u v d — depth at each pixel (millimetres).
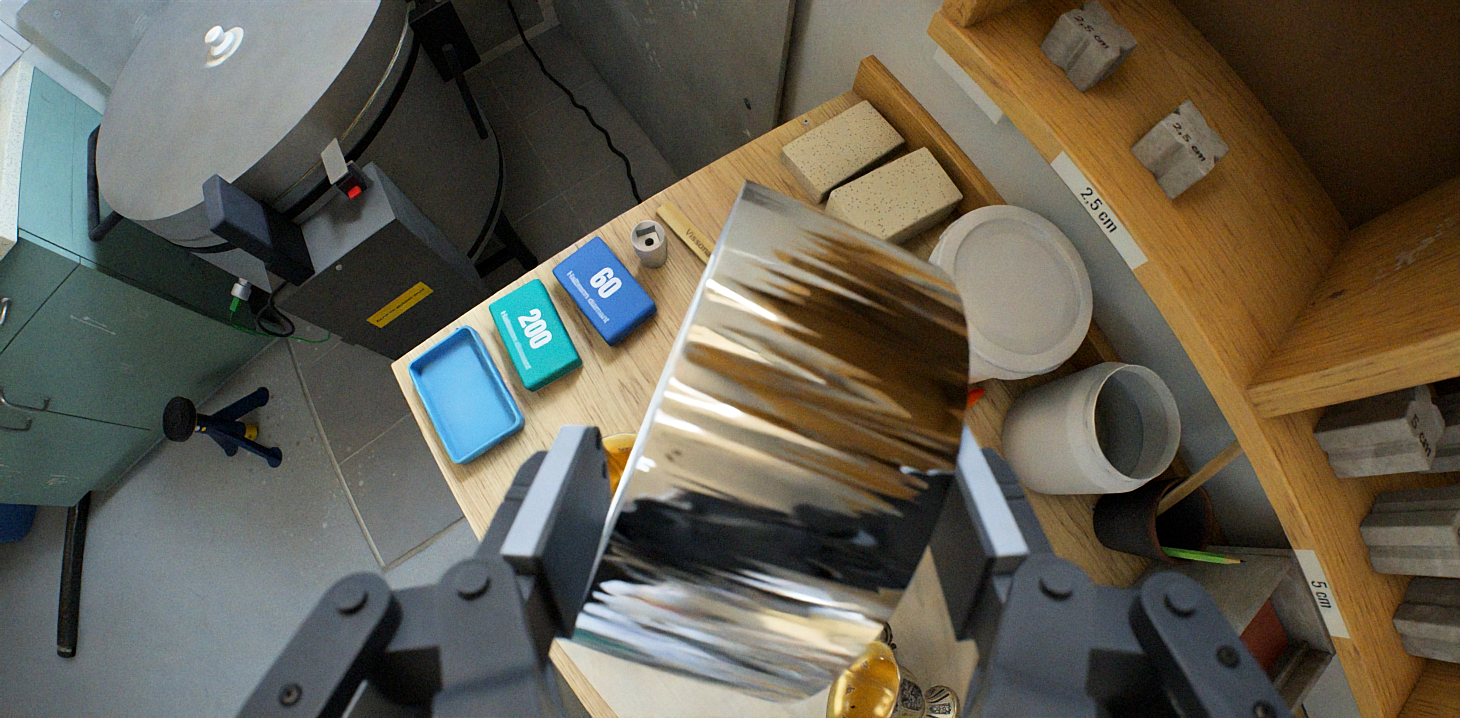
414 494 1301
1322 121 201
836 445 89
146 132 603
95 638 1127
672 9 829
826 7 559
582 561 98
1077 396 391
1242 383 191
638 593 90
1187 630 57
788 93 755
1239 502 395
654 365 513
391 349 994
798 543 88
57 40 645
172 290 954
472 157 1025
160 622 1166
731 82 816
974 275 402
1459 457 154
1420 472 178
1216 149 190
